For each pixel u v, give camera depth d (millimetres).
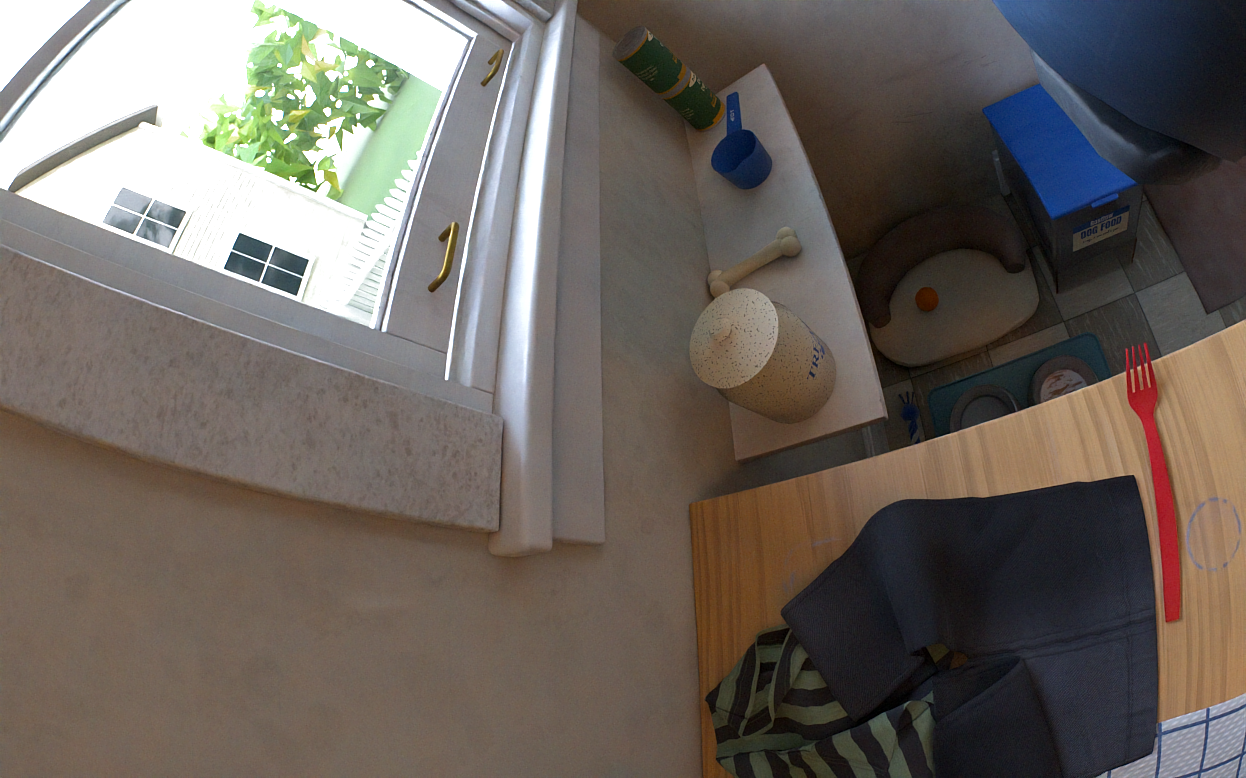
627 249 599
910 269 1236
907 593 300
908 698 310
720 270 713
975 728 247
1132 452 243
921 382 1204
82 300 161
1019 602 278
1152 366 240
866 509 393
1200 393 204
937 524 330
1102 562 239
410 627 282
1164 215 731
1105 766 176
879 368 1302
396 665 265
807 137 1028
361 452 280
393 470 293
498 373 399
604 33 793
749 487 639
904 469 379
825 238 617
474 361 389
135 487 181
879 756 292
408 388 319
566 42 578
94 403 161
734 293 514
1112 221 691
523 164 496
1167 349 719
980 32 694
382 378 324
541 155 470
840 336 570
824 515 419
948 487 348
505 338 407
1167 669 172
